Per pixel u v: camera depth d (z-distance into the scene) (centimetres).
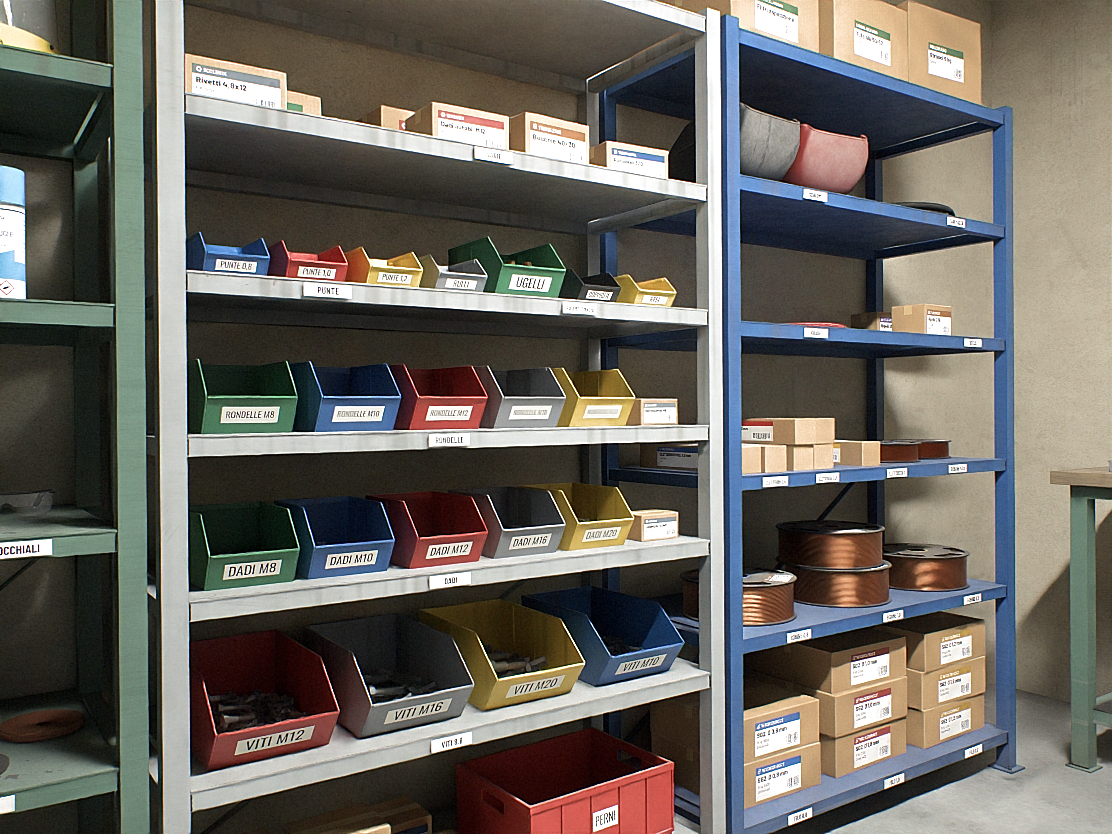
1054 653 345.4
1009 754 276.7
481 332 227.5
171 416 142.8
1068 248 340.0
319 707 167.6
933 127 288.8
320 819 174.9
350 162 184.6
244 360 199.4
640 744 261.9
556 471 245.7
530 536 184.6
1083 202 335.4
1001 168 277.0
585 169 188.3
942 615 285.6
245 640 185.0
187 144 171.4
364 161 183.9
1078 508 277.7
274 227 203.2
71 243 180.6
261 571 155.5
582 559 187.8
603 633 229.3
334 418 161.9
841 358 311.8
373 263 180.6
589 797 196.0
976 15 357.6
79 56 176.8
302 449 154.9
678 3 234.8
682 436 203.2
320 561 161.2
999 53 361.2
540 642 203.1
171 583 142.8
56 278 179.1
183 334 143.8
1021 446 355.2
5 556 130.1
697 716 231.7
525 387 199.0
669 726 240.7
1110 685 329.1
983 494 359.9
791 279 297.8
